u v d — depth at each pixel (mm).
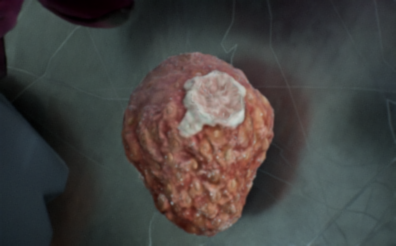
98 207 125
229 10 114
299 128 109
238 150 99
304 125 109
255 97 103
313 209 108
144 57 121
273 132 111
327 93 107
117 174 124
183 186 100
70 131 128
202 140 98
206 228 102
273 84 111
